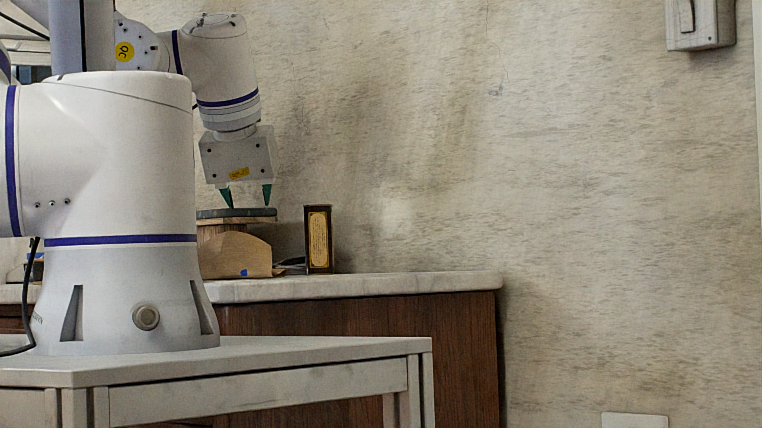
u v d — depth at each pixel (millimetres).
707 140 2173
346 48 2786
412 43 2649
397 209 2683
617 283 2304
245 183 3033
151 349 1654
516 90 2460
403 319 2360
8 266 6147
